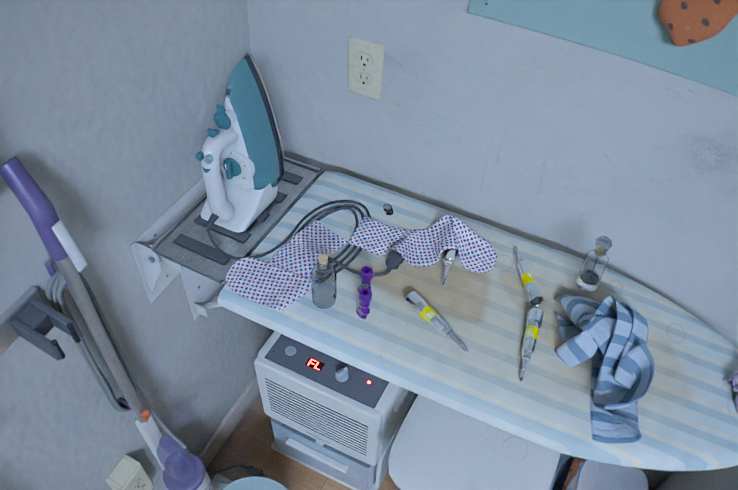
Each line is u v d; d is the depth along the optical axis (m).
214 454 1.689
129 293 1.105
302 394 1.360
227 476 1.658
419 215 1.126
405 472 1.171
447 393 0.876
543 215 1.138
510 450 1.208
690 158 0.923
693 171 0.934
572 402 0.863
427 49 1.018
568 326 0.955
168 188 1.109
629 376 0.860
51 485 1.048
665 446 0.815
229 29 1.100
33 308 0.844
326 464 1.528
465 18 0.948
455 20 0.958
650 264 1.094
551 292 1.009
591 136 0.984
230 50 1.129
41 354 0.929
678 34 0.764
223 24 1.077
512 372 0.896
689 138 0.902
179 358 1.358
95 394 1.101
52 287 0.908
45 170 0.816
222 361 1.569
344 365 1.358
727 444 0.814
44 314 0.837
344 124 1.213
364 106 1.161
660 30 0.806
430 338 0.935
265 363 1.356
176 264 1.061
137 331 1.169
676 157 0.934
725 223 0.965
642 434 0.827
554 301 0.995
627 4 0.805
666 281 1.102
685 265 1.058
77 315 0.986
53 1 0.719
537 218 1.150
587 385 0.883
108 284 1.039
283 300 0.959
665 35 0.807
